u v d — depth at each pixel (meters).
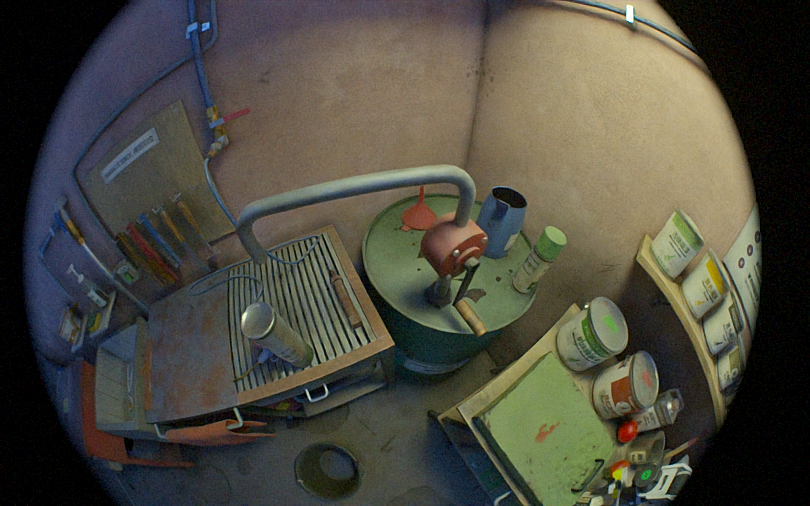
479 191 0.859
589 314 0.374
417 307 0.519
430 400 1.068
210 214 0.490
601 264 0.455
